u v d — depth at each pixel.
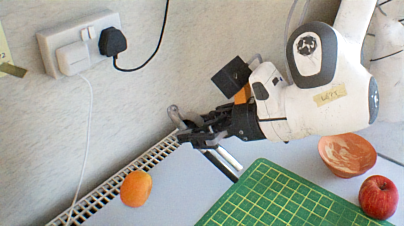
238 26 1.156
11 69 0.607
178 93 1.001
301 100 0.550
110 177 0.832
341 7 0.676
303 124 0.548
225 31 1.104
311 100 0.538
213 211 0.709
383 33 0.943
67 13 0.663
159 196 0.738
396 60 0.946
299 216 0.707
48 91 0.676
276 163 0.831
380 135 0.968
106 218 0.688
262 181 0.780
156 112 0.947
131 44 0.810
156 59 0.890
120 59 0.796
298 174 0.805
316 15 1.688
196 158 0.835
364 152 0.828
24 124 0.656
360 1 0.655
